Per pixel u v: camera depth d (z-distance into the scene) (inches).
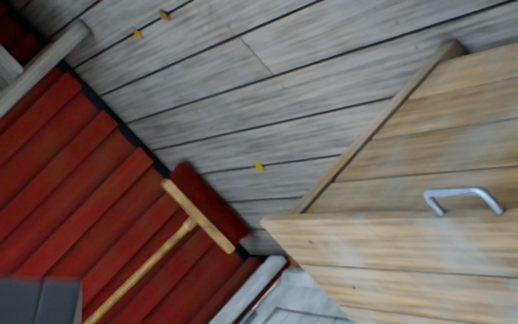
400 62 84.24
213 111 120.84
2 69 129.74
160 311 148.56
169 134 138.04
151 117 137.98
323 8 86.27
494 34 72.77
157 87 127.79
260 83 106.04
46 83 144.67
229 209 144.28
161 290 147.88
